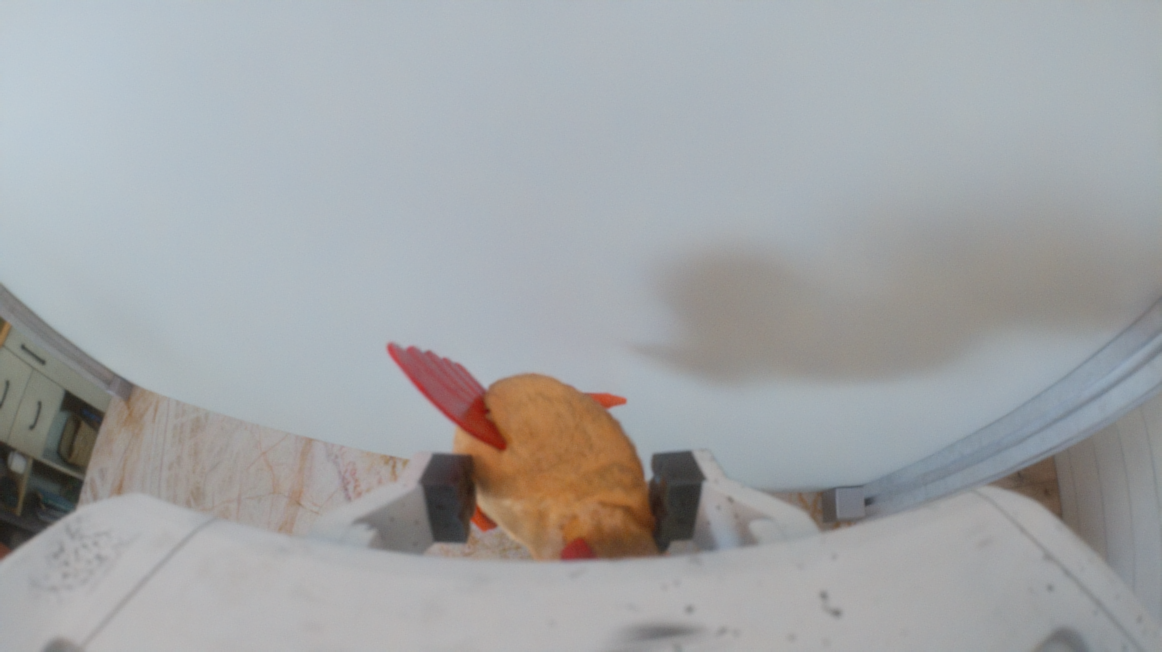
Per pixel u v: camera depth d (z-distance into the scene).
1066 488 0.789
